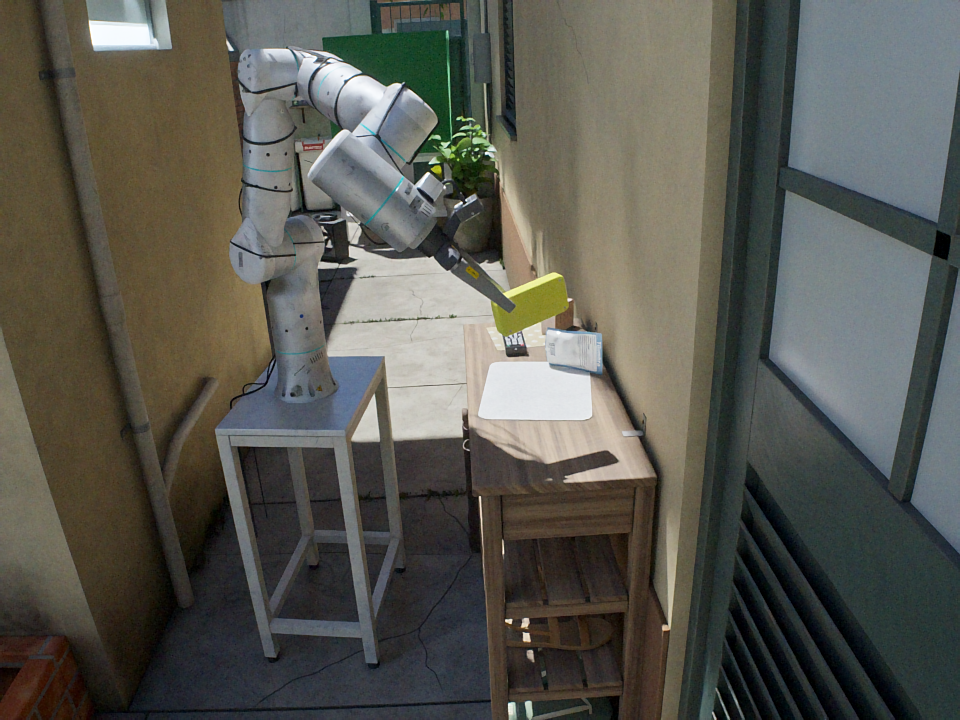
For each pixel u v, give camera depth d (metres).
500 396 1.578
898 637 0.643
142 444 1.973
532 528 1.321
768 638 1.006
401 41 5.671
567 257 2.294
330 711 1.819
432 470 2.870
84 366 1.755
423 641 2.036
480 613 2.131
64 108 1.631
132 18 2.224
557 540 1.552
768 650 0.958
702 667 1.253
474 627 2.079
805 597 0.871
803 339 0.850
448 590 2.229
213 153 2.806
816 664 0.846
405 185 1.167
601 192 1.690
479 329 1.958
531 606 1.391
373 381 1.930
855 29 0.682
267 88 1.434
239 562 2.389
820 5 0.745
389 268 5.524
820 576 0.843
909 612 0.625
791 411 0.860
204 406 2.436
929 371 0.594
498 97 5.197
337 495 2.736
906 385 0.644
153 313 2.188
